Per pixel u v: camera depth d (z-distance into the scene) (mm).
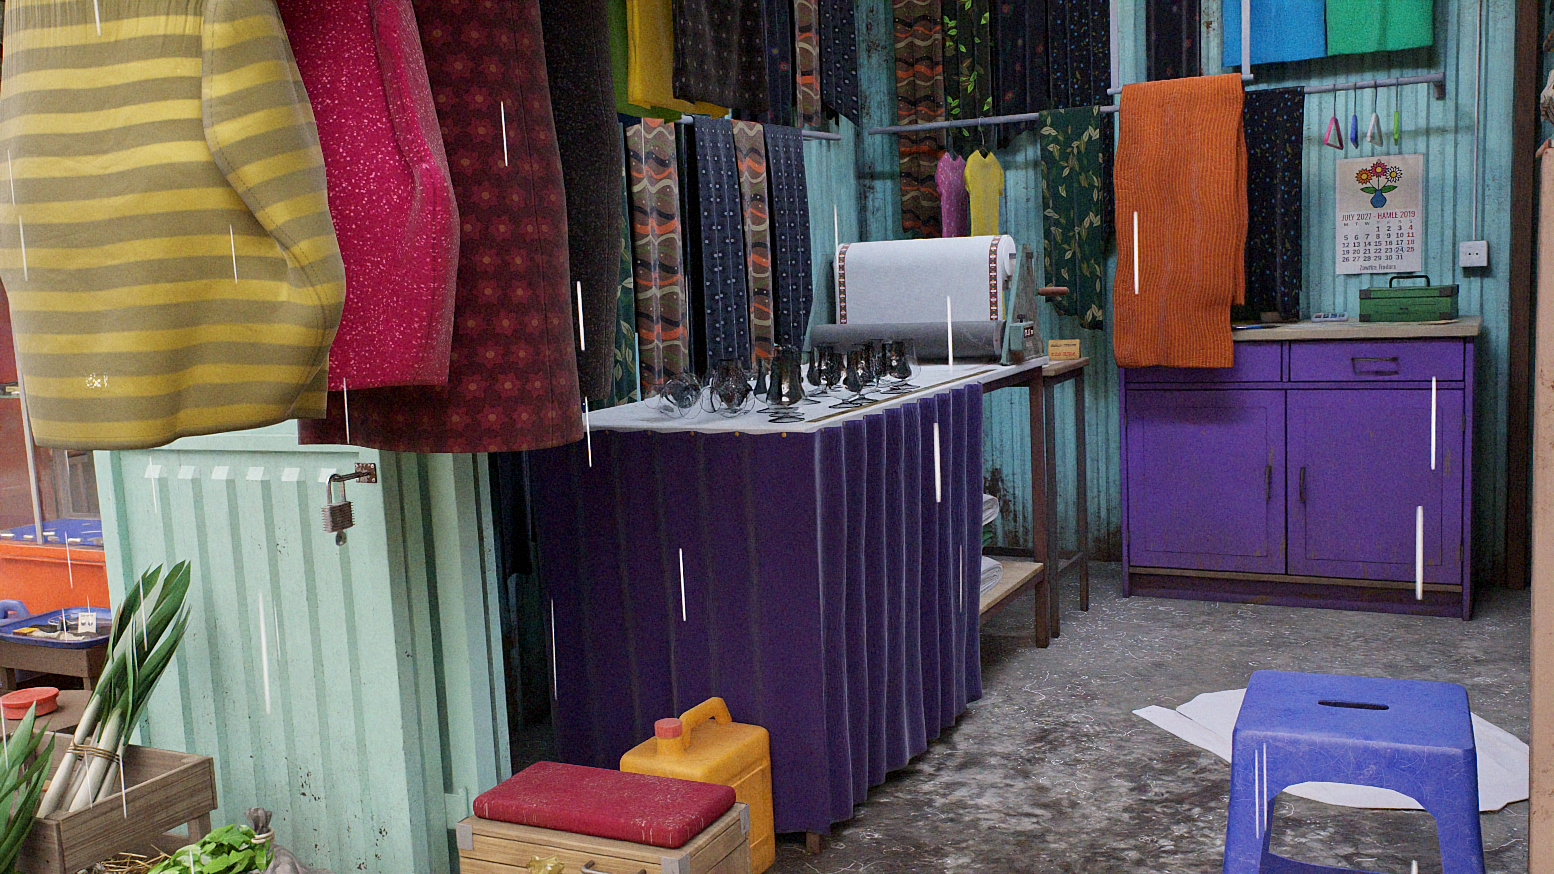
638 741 2801
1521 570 4308
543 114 1884
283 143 1436
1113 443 4886
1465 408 3934
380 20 1627
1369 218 4415
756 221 4011
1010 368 3565
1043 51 4690
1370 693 2040
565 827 2180
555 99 1989
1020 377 3699
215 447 2369
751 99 2284
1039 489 3875
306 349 1469
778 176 4121
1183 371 4259
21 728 1976
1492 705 3310
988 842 2682
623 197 3392
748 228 3966
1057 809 2821
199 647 2454
